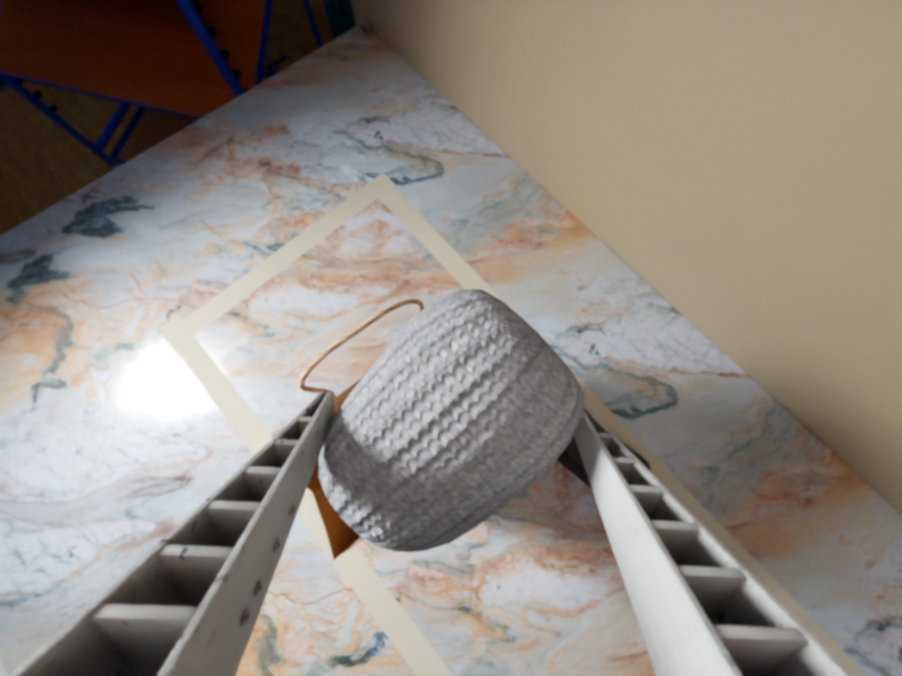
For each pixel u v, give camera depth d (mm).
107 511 522
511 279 632
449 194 674
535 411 99
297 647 485
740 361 590
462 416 97
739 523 538
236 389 571
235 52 1023
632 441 565
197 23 776
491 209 667
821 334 457
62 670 55
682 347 607
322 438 113
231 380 574
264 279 620
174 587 73
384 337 599
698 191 457
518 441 100
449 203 669
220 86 1038
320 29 1891
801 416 569
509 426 98
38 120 1699
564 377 103
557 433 104
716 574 72
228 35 1019
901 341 395
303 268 628
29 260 619
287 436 102
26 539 510
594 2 406
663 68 397
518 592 507
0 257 619
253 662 479
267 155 686
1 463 535
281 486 85
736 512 542
